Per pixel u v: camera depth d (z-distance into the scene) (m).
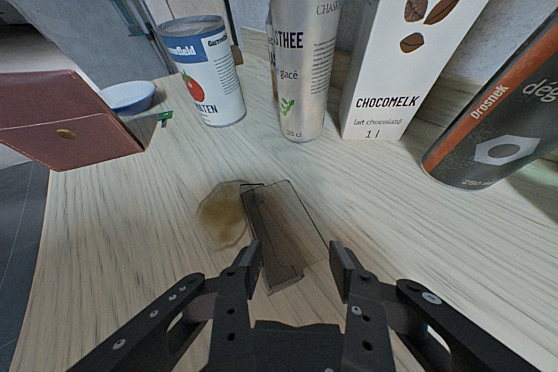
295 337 0.057
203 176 0.206
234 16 0.464
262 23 0.395
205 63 0.202
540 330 0.110
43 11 1.318
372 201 0.168
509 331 0.110
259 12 0.386
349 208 0.165
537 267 0.128
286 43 0.144
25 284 1.049
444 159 0.160
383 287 0.083
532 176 0.171
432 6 0.127
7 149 1.880
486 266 0.129
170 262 0.148
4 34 4.945
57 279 0.148
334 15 0.134
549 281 0.123
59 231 0.176
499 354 0.053
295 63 0.152
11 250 1.186
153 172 0.217
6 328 0.934
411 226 0.150
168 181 0.206
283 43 0.146
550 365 0.102
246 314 0.059
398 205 0.163
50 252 0.163
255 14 0.399
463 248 0.137
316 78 0.162
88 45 1.477
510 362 0.051
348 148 0.216
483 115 0.129
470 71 0.193
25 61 3.642
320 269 0.135
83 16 1.399
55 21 1.356
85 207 0.192
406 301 0.073
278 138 0.239
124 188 0.204
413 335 0.074
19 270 1.101
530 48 0.109
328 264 0.137
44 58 3.760
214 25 0.187
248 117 0.278
